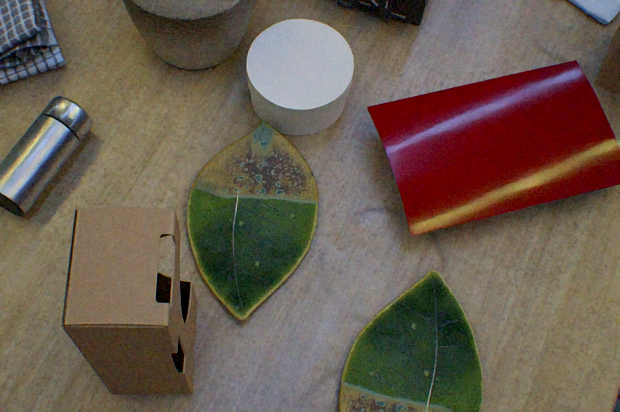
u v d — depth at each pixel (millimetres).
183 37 884
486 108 917
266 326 856
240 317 844
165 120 950
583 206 921
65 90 962
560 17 1024
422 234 902
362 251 892
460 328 851
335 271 882
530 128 908
